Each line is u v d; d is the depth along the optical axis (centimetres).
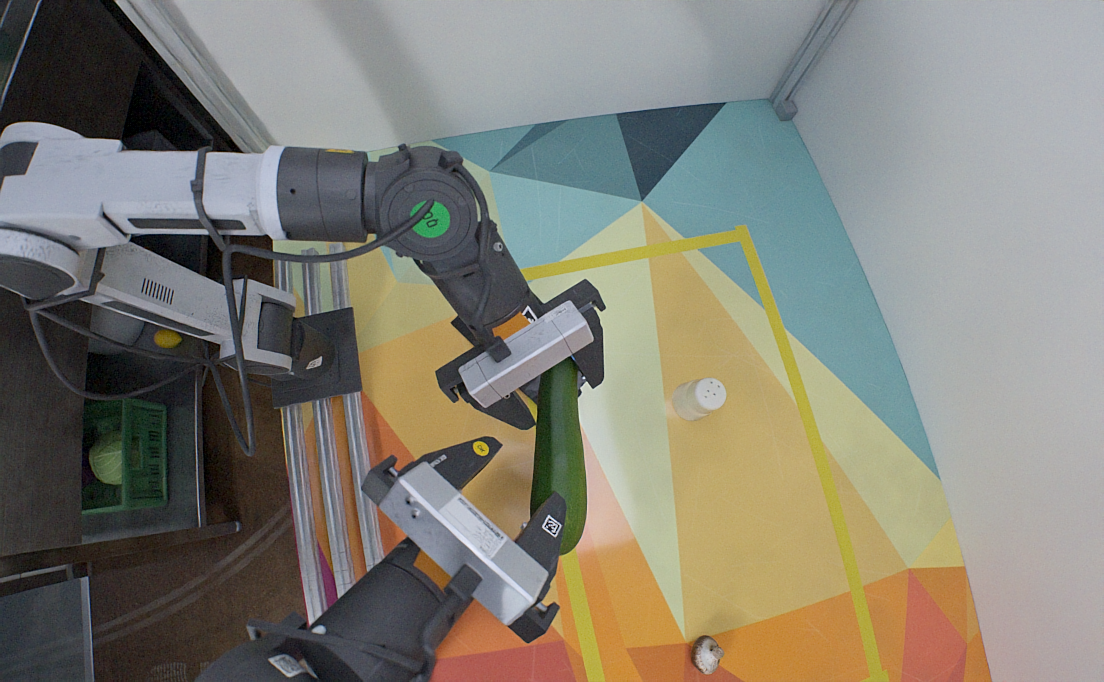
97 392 120.0
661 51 68.2
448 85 65.9
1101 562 40.4
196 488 115.0
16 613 115.5
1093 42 33.4
